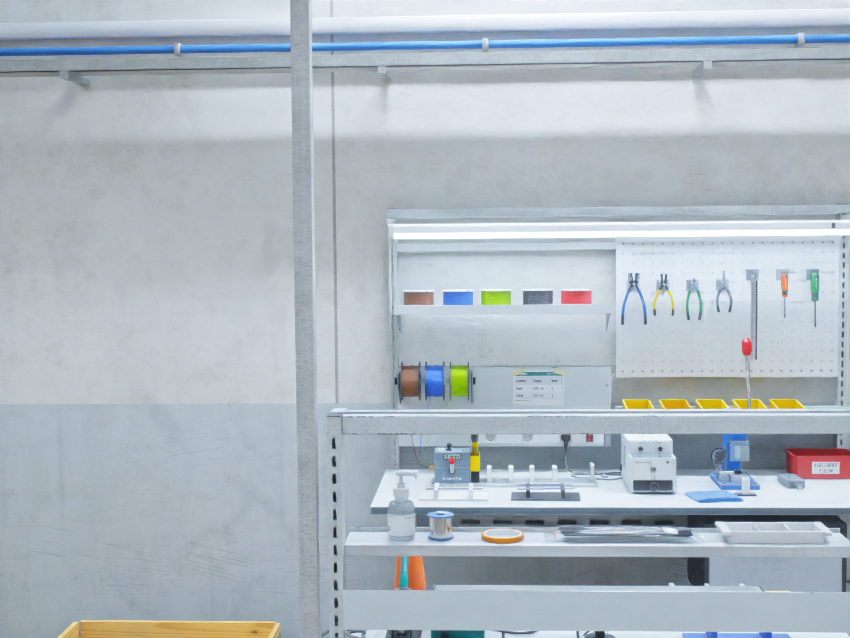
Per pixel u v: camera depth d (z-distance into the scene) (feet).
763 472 16.013
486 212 15.974
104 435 16.898
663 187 16.326
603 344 16.499
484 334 16.565
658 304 16.169
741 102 16.206
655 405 16.518
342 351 16.670
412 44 16.146
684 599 8.766
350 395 16.705
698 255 16.103
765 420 8.712
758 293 16.099
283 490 16.832
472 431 8.814
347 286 16.609
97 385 16.859
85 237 16.733
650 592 8.774
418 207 16.495
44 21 16.566
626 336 16.216
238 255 16.651
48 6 16.550
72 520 16.998
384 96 16.419
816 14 15.960
